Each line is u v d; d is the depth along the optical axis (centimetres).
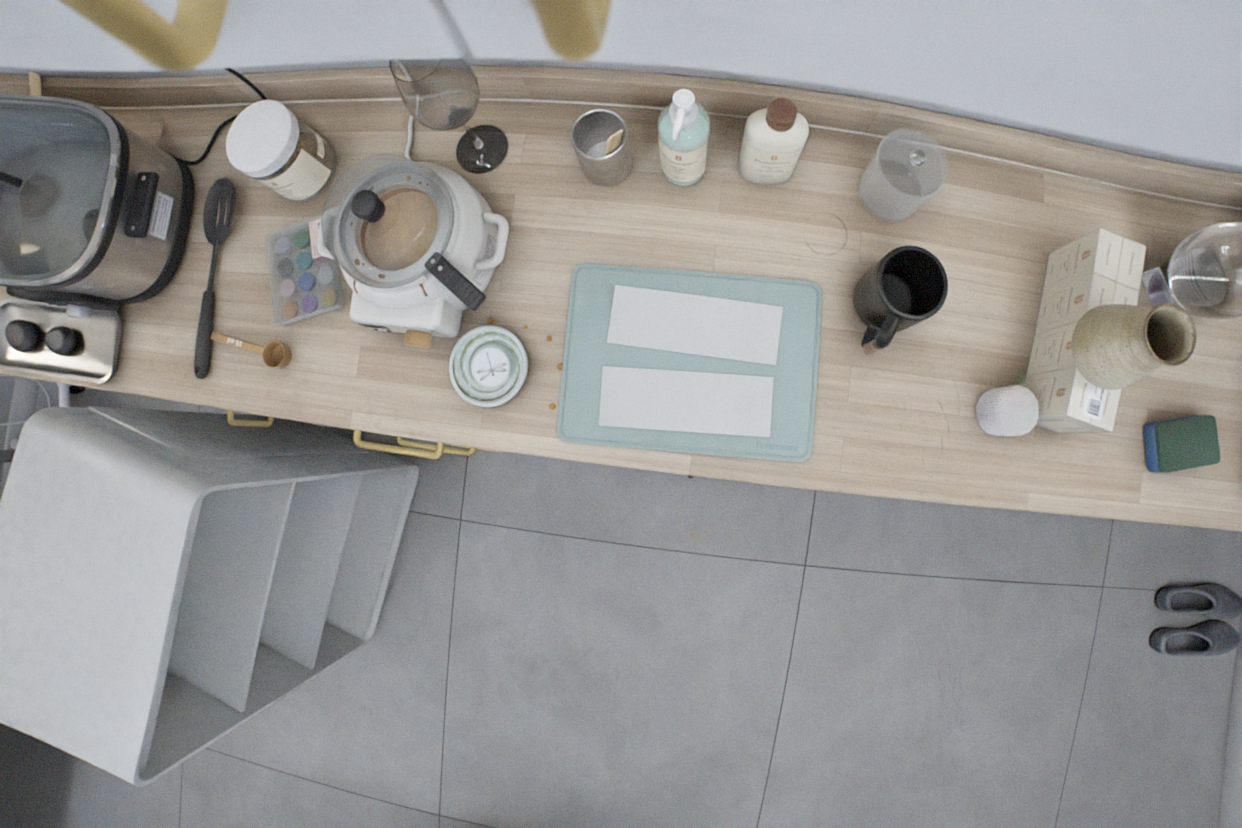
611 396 75.8
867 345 69.4
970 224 74.2
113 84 77.4
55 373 80.4
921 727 155.2
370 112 80.3
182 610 109.5
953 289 74.1
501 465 165.9
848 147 75.7
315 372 79.0
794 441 74.3
